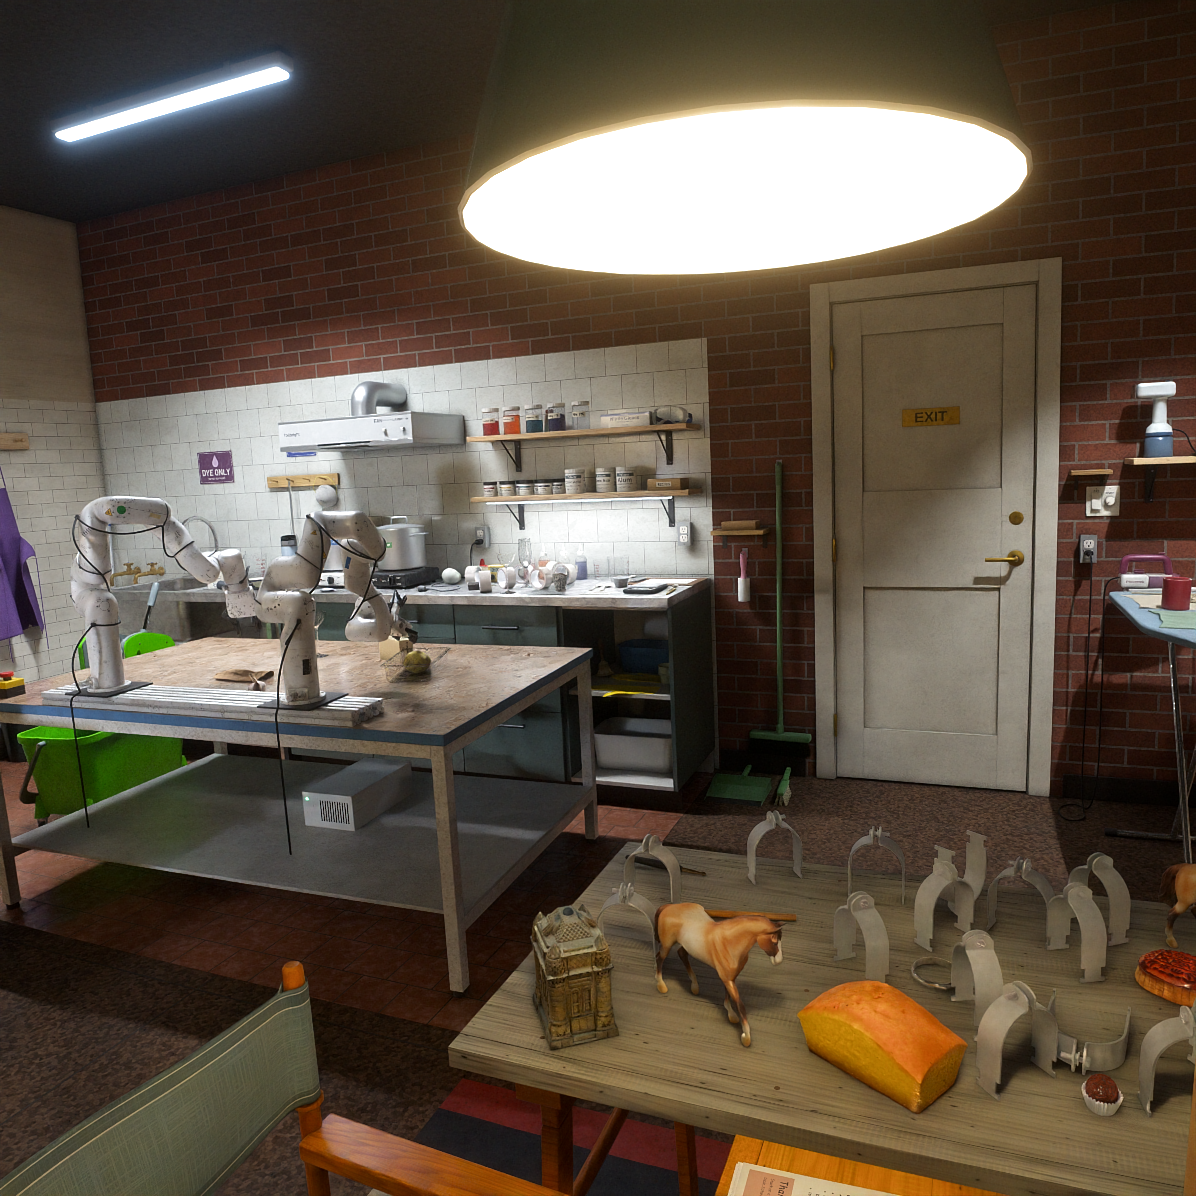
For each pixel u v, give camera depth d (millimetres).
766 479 3835
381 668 3097
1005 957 1162
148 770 3870
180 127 3850
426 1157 980
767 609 3919
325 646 3560
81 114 3575
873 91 304
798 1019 1056
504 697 2618
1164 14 3052
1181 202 3121
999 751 3642
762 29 305
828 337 3637
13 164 4143
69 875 3255
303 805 3043
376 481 4592
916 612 3696
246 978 2525
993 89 337
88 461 5238
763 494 3850
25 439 4767
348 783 3098
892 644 3752
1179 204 3125
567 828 3508
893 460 3640
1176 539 3288
